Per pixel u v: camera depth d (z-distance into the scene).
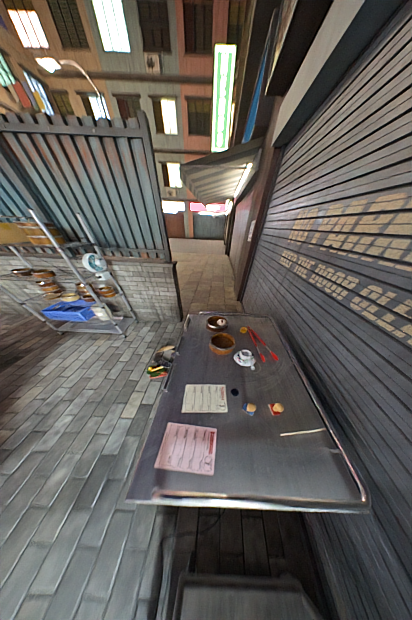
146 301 1.748
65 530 0.645
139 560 0.595
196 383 0.541
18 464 0.811
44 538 0.627
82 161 0.956
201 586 0.487
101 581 0.557
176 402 0.481
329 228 0.662
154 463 0.357
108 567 0.580
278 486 0.334
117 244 1.354
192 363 0.618
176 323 2.015
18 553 0.597
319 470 0.359
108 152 0.926
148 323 1.985
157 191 1.008
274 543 0.640
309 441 0.407
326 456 0.382
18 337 1.653
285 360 0.653
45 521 0.662
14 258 1.361
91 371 1.324
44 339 1.645
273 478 0.344
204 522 0.677
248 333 0.807
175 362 0.619
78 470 0.800
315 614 0.423
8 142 0.910
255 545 0.634
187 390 0.517
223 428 0.425
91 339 1.678
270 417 0.454
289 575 0.561
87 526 0.656
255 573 0.582
